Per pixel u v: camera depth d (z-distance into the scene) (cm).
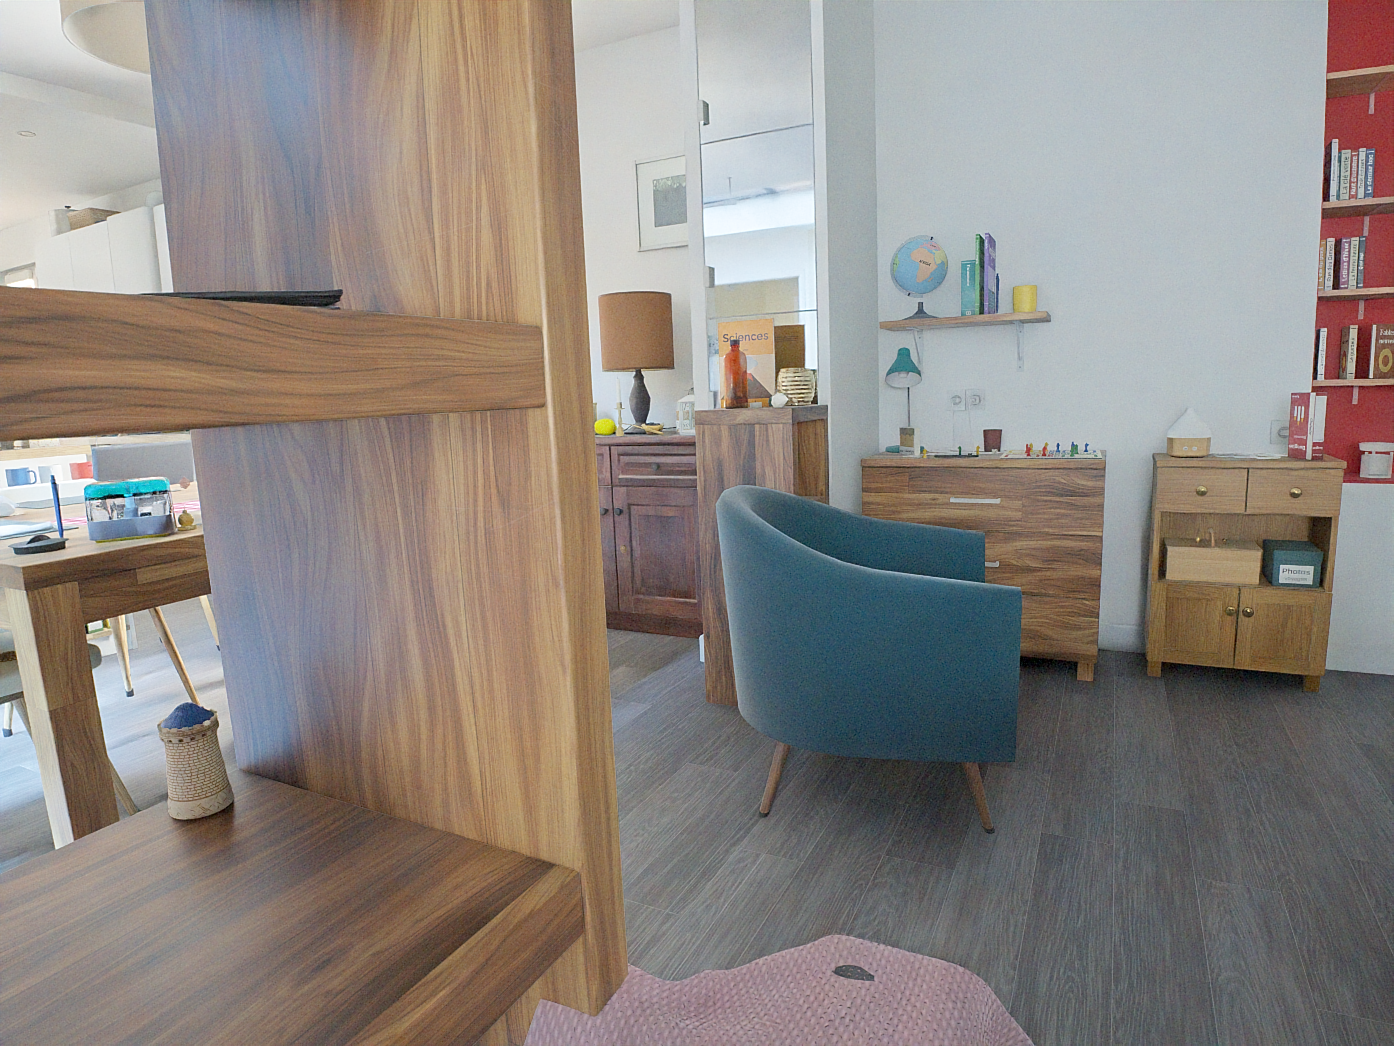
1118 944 141.4
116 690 294.3
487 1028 41.0
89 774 146.0
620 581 343.0
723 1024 51.5
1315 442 239.4
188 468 325.4
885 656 169.8
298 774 59.7
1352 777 194.6
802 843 179.8
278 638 58.1
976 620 164.4
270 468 55.4
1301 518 262.0
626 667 302.6
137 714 269.8
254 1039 35.2
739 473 246.7
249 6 49.5
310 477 53.6
